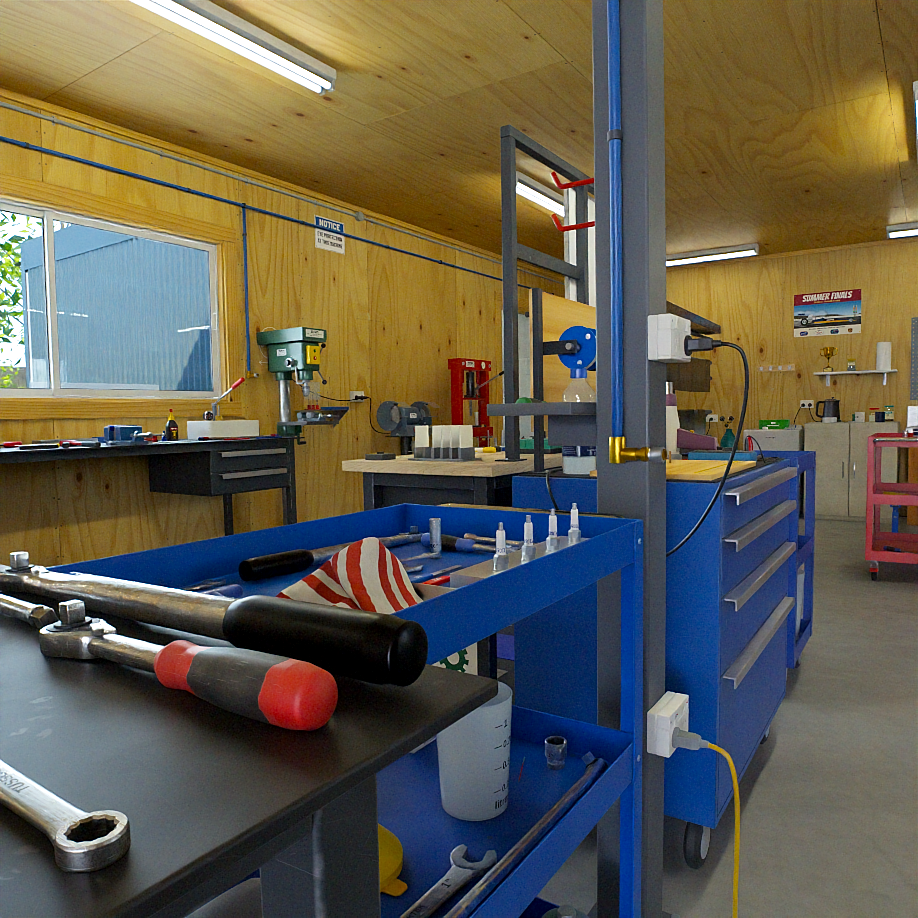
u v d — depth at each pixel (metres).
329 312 5.060
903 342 6.488
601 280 1.259
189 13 2.545
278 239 4.651
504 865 0.838
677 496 1.459
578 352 1.691
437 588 0.816
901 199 5.230
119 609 0.421
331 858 0.293
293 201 4.750
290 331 4.330
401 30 2.847
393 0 2.634
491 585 0.710
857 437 6.276
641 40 1.189
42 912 0.171
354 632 0.312
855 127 3.878
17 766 0.247
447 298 6.269
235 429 3.825
